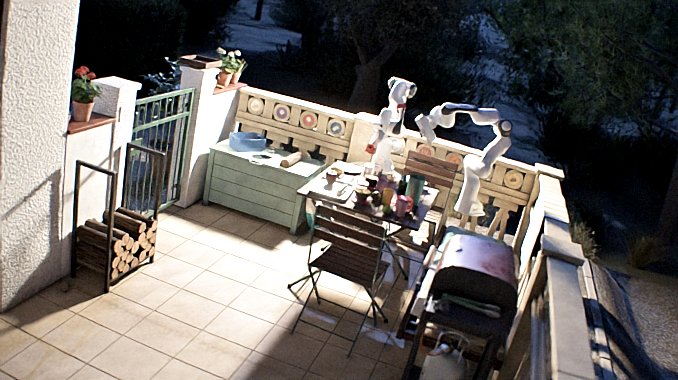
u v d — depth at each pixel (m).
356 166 4.635
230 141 5.182
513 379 3.371
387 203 3.998
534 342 2.749
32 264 3.329
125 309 3.513
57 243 3.522
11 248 3.110
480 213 4.240
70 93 3.452
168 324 3.480
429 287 2.828
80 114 3.493
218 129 5.313
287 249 4.798
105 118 3.685
